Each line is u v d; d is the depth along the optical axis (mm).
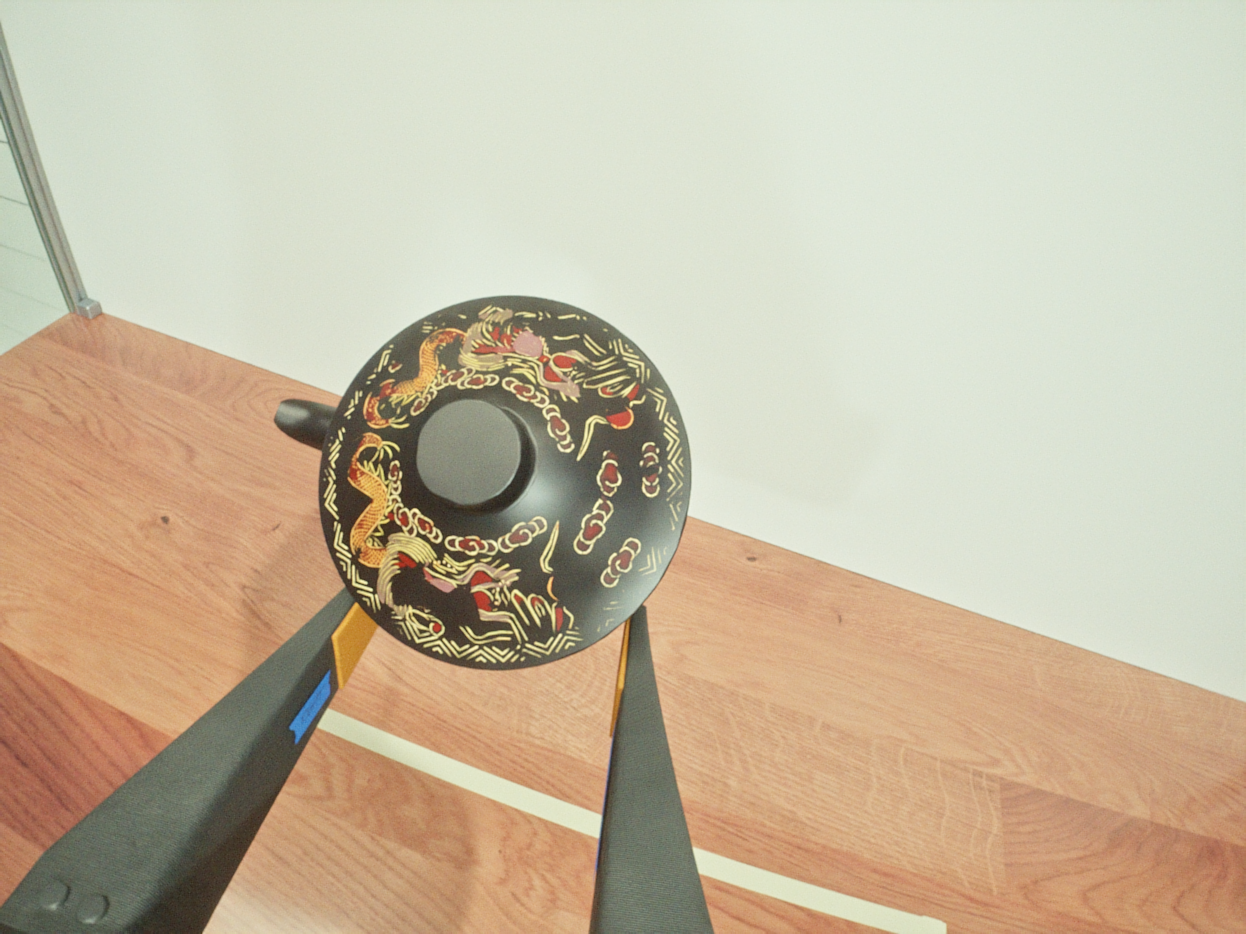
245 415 663
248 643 491
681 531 144
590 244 513
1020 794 510
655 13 396
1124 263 405
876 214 437
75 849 89
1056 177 387
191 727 114
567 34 418
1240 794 535
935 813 489
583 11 406
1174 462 481
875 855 459
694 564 630
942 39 360
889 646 599
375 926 376
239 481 601
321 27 456
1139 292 413
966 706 565
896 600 641
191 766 107
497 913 395
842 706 546
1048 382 474
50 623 465
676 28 398
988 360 478
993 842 478
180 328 717
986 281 443
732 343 534
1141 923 441
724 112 424
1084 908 447
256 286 642
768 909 422
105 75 528
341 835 410
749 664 561
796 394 547
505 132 473
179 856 93
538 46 428
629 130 449
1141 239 393
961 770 519
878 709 549
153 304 705
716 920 413
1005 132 381
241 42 478
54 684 434
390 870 401
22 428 593
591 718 502
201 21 474
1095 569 569
